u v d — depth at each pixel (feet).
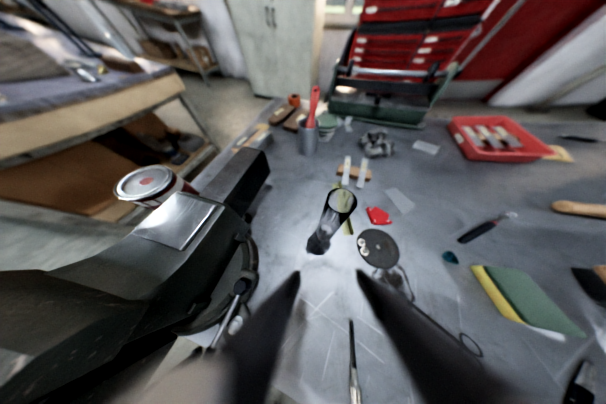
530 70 6.895
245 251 1.067
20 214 2.599
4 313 0.409
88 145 3.570
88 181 3.580
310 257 1.192
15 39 2.609
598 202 1.494
